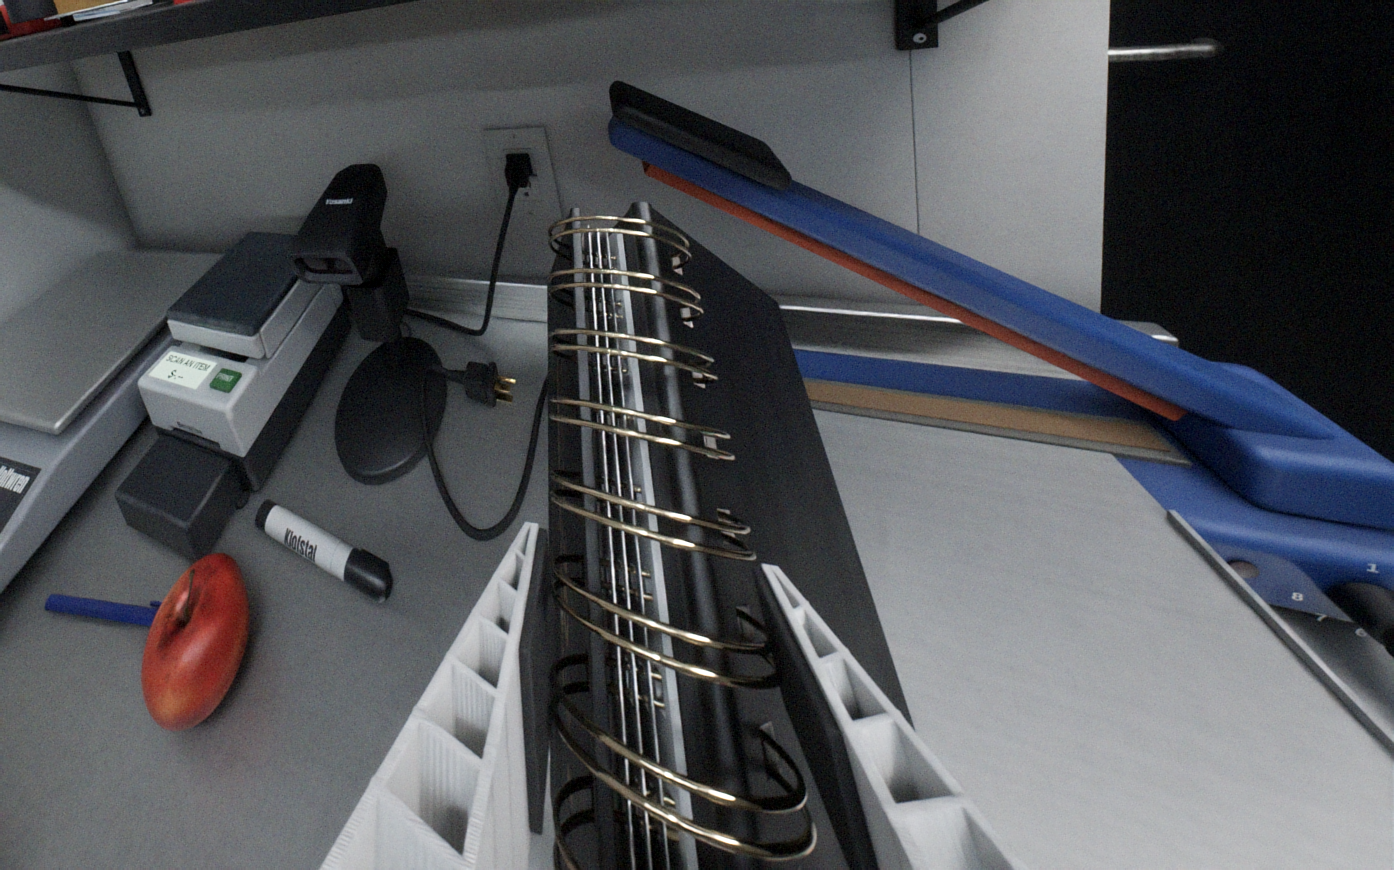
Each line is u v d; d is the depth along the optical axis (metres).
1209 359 0.579
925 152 0.355
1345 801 0.161
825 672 0.064
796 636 0.070
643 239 0.122
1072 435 0.268
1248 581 0.226
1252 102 0.512
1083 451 0.260
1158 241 0.572
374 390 0.432
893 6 0.340
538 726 0.067
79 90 0.699
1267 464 0.223
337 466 0.391
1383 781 0.163
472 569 0.310
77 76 0.697
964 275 0.259
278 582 0.326
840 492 0.266
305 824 0.231
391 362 0.448
